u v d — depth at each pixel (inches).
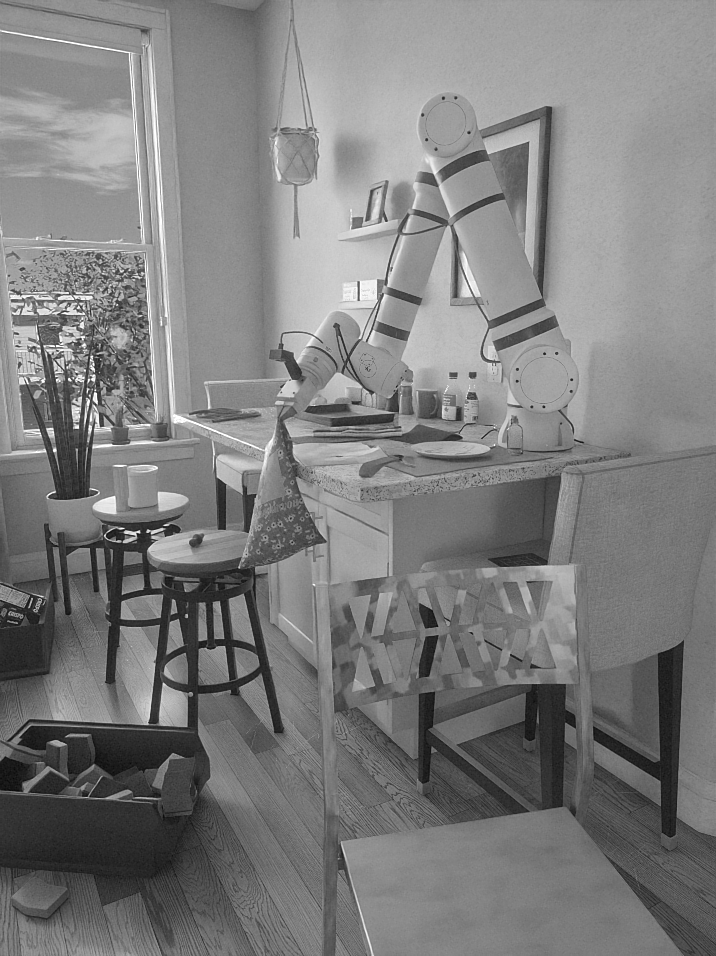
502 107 83.79
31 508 138.43
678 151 64.80
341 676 41.72
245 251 149.37
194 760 71.46
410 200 101.99
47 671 102.91
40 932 59.27
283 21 130.48
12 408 136.04
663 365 68.65
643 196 68.51
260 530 67.50
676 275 66.37
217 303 148.56
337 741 86.01
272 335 151.00
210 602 85.52
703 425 65.65
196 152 140.95
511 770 80.25
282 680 100.75
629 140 69.18
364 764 81.51
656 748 74.47
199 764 74.21
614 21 69.18
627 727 77.59
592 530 52.70
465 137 62.52
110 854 64.92
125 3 129.24
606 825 71.42
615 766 78.90
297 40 114.36
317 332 70.79
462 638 82.49
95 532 125.08
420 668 73.16
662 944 35.82
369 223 105.97
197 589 82.22
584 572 44.41
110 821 64.06
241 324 151.88
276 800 75.46
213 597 80.37
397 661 43.62
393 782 78.29
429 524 77.07
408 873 40.79
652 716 74.46
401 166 103.00
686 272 65.44
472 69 87.58
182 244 141.98
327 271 126.31
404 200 103.29
